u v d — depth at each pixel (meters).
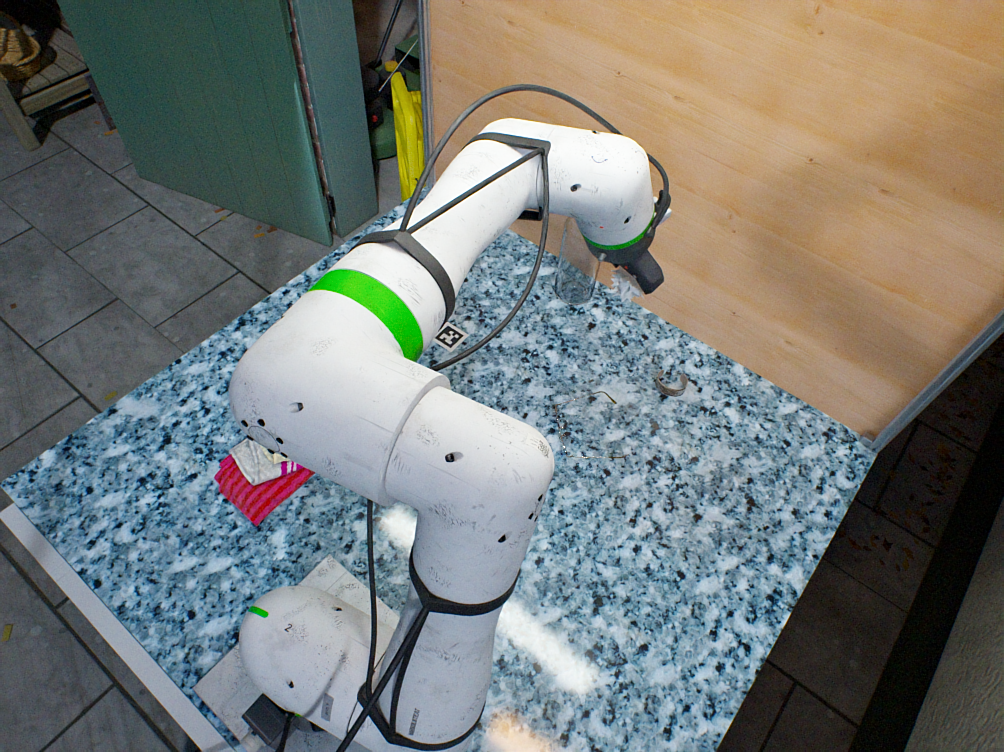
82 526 1.131
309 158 2.441
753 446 1.284
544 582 1.111
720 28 0.998
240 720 0.958
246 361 0.567
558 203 0.808
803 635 1.961
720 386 1.363
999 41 0.799
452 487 0.519
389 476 0.538
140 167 2.929
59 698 1.777
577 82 1.221
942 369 1.112
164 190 2.965
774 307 1.253
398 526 1.157
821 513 1.208
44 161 3.042
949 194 0.939
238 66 2.249
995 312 0.999
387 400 0.530
